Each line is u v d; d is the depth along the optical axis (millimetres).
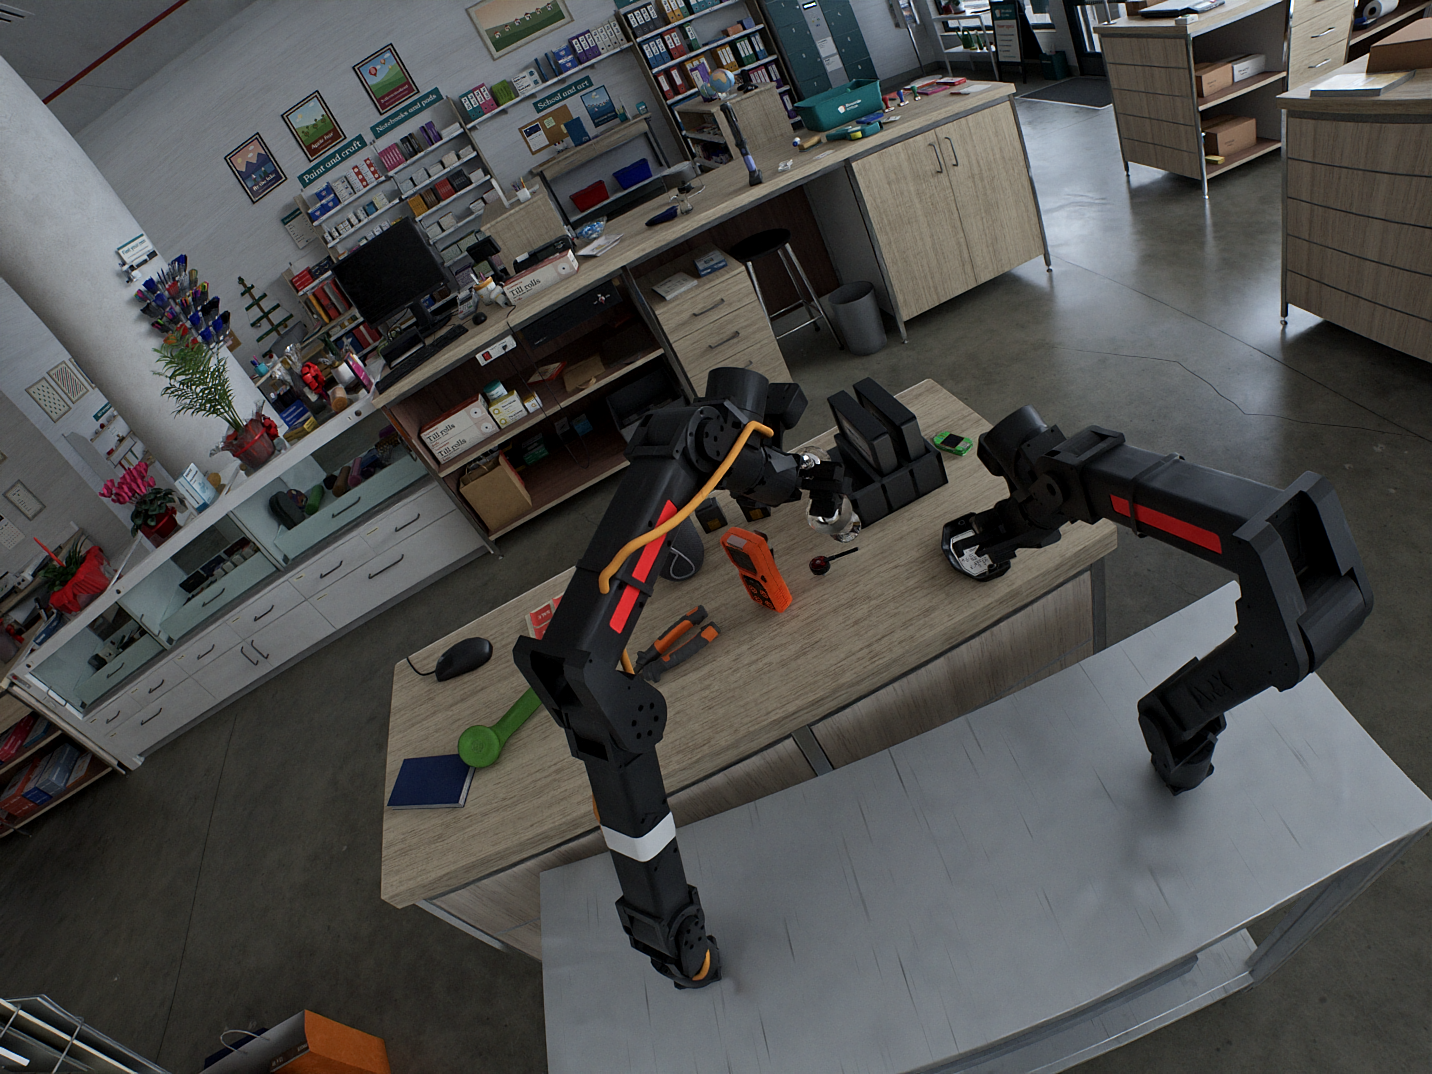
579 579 587
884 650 872
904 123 2611
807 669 901
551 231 5152
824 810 822
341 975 1898
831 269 3580
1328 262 1886
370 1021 1738
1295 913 754
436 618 3146
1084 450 573
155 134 5827
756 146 5165
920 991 623
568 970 786
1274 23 2721
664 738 913
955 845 724
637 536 587
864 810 801
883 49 7485
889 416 1002
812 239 3464
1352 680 1324
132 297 3476
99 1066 891
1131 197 3426
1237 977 957
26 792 3322
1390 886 1021
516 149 7226
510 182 7417
